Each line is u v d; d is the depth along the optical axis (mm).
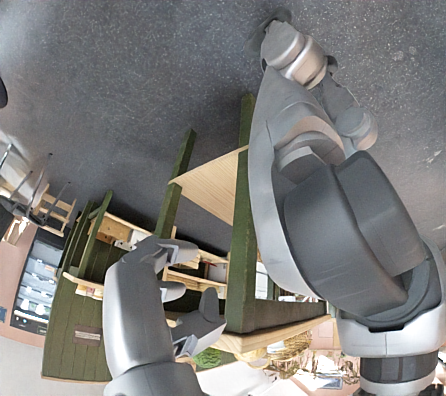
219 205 836
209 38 531
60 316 1197
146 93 731
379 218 78
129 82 684
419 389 60
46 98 720
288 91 200
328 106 445
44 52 509
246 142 551
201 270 2775
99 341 1381
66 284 1349
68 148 1068
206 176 663
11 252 2242
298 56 244
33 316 1963
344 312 143
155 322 97
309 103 174
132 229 1671
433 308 78
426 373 65
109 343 82
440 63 369
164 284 202
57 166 1267
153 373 67
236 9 442
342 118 379
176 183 719
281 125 173
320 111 176
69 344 1150
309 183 123
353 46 466
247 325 312
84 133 947
